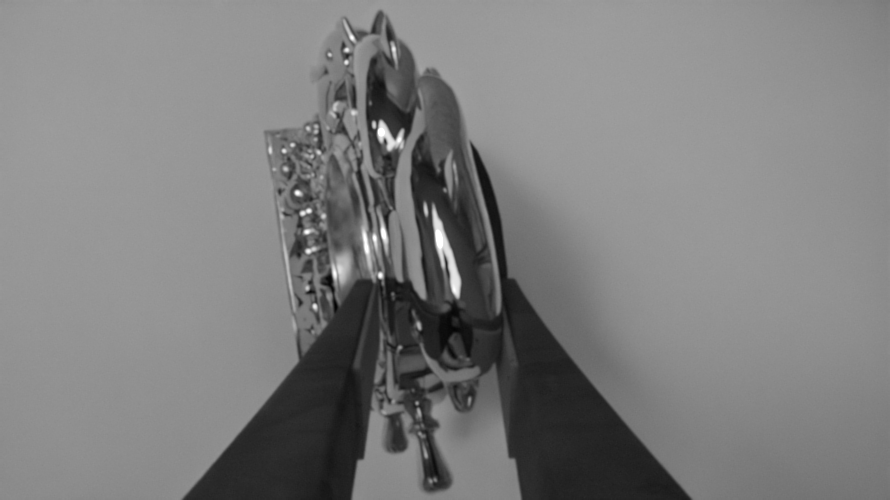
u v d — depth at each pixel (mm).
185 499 80
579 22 312
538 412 98
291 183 243
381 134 134
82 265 250
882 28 361
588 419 96
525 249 297
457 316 120
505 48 301
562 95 307
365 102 136
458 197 118
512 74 301
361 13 284
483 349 123
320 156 232
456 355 122
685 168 322
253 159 269
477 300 120
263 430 93
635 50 319
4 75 247
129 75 258
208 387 259
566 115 307
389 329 152
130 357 252
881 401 345
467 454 284
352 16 283
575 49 310
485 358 124
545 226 300
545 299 298
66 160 250
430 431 168
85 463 246
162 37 262
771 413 326
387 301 149
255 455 88
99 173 253
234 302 263
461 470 283
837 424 336
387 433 205
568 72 308
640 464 86
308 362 112
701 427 315
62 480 243
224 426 259
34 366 243
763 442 324
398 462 276
